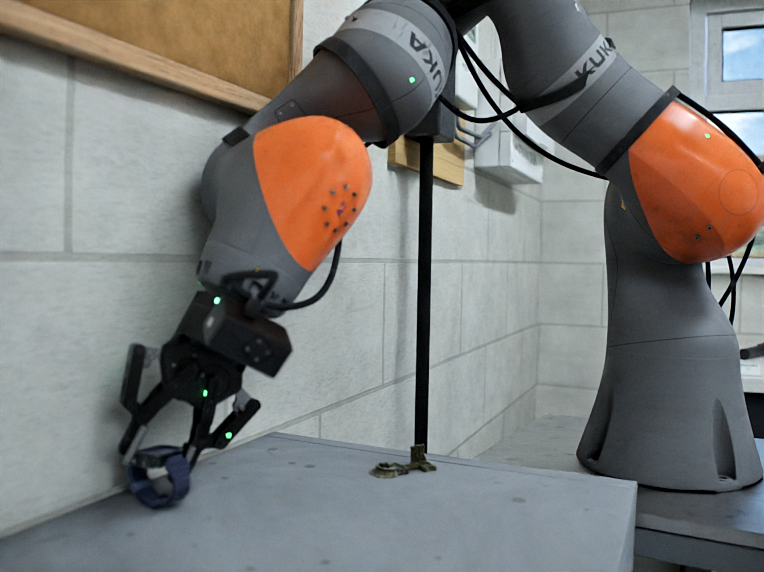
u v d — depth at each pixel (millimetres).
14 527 527
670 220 802
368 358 1140
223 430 633
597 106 804
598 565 495
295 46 858
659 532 712
